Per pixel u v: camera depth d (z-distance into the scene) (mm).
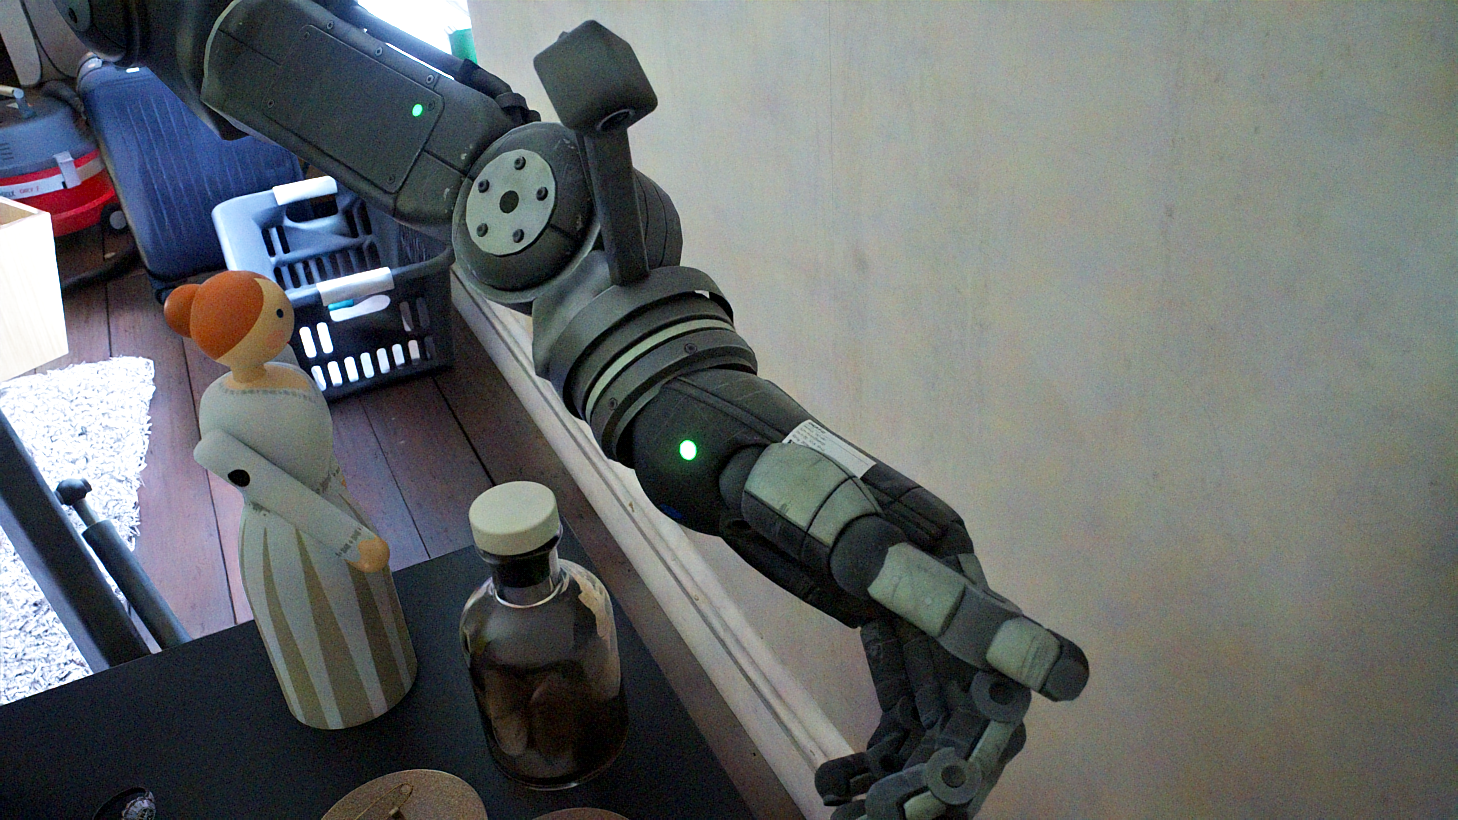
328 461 377
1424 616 487
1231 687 609
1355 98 445
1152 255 569
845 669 1097
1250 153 497
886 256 802
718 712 1421
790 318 976
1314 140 467
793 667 1230
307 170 2556
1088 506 676
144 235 2404
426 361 2173
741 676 1338
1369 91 439
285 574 374
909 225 763
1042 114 611
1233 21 485
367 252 2534
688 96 1034
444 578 478
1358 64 440
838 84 792
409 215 417
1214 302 541
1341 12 440
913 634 349
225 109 475
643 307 360
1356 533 506
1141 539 641
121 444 1937
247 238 2411
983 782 307
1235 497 566
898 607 296
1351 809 557
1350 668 532
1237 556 577
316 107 449
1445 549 468
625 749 394
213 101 479
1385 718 522
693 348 352
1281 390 520
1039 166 626
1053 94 599
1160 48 526
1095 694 727
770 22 854
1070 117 593
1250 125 493
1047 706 784
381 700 411
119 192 2352
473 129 408
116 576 939
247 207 2393
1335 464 505
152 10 499
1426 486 467
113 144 2299
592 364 360
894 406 855
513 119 415
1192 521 599
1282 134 480
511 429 2008
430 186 413
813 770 1212
